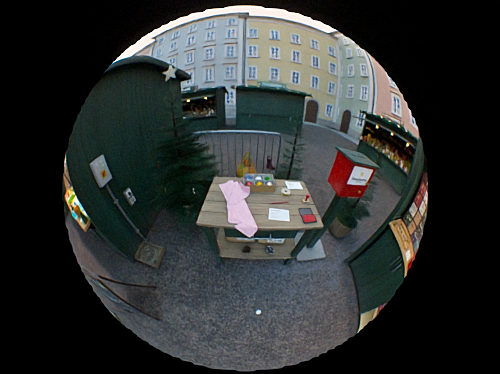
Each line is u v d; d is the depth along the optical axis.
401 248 0.396
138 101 1.046
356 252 1.051
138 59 0.538
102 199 0.768
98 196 0.710
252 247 1.270
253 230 0.799
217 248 1.113
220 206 0.949
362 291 0.703
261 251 1.232
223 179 1.234
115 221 0.943
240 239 1.293
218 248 1.155
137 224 1.341
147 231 1.542
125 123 0.961
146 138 1.432
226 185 1.140
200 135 1.407
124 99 0.793
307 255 1.361
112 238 0.846
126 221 1.132
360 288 0.762
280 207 0.949
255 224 0.803
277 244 1.294
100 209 0.729
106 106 0.563
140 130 1.268
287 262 1.261
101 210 0.743
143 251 1.295
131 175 1.238
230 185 1.121
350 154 0.710
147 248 1.347
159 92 1.398
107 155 0.798
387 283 0.385
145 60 0.663
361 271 0.878
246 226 0.805
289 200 1.011
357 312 0.559
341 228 1.431
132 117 1.047
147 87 1.094
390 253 0.542
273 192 1.090
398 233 0.506
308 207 0.945
